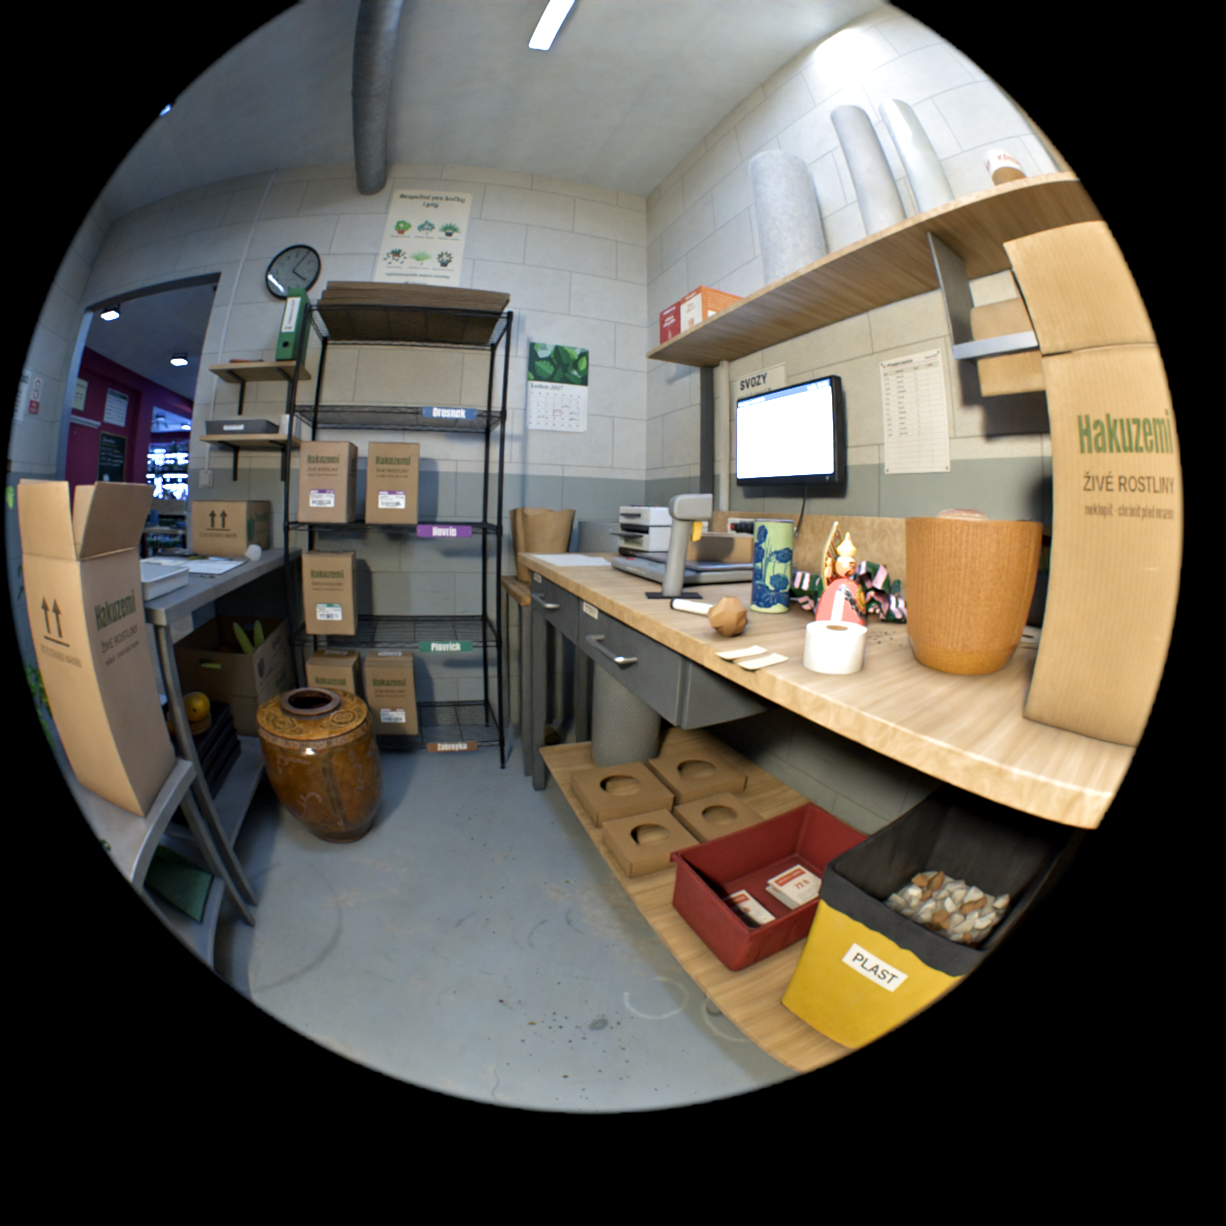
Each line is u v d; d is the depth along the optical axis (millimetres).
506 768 1803
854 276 928
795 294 1092
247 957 452
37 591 301
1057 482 247
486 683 2185
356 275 1928
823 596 613
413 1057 345
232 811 849
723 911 631
